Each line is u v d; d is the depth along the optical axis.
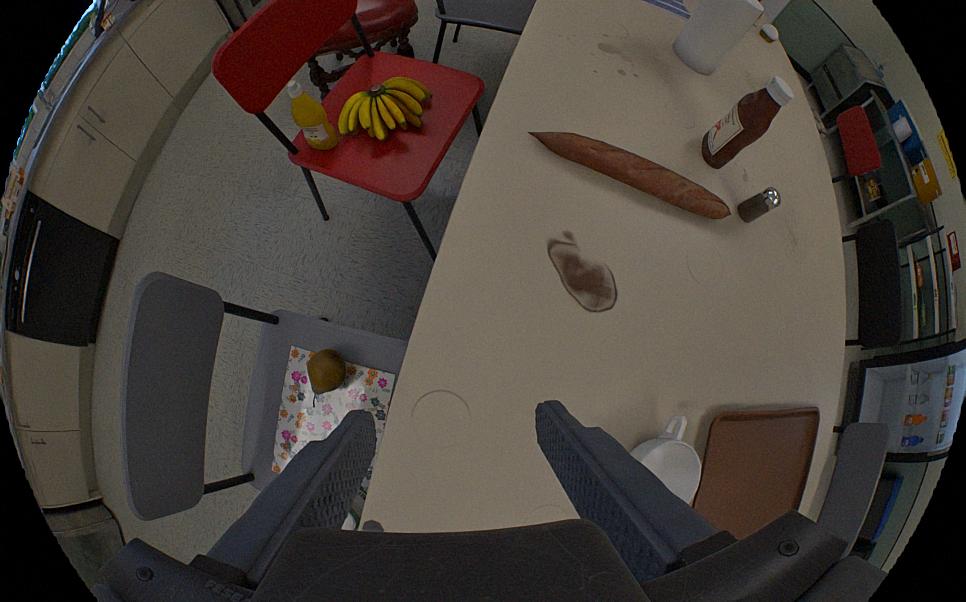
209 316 0.458
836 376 0.424
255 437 0.611
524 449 0.376
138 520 0.828
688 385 0.401
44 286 0.506
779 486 0.377
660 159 0.458
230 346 1.060
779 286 0.440
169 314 0.369
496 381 0.387
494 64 1.343
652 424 0.389
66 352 0.696
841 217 1.422
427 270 1.158
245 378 1.046
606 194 0.438
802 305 0.439
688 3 0.583
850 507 0.382
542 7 0.510
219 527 0.915
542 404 0.155
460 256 0.409
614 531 0.071
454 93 0.783
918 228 0.810
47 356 0.533
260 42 0.453
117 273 1.050
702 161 0.466
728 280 0.432
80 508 0.500
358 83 0.775
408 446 0.368
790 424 0.397
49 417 0.474
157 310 0.344
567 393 0.390
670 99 0.486
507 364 0.391
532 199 0.429
